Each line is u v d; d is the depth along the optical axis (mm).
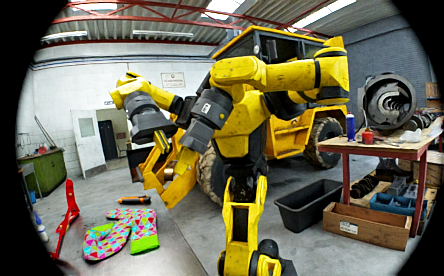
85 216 646
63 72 5228
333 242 1520
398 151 1061
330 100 422
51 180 4045
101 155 5822
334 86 406
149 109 499
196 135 413
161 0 4529
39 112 4927
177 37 6758
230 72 420
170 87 6999
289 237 1702
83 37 5419
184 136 432
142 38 6408
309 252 1461
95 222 594
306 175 3273
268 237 1752
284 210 1765
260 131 733
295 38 3070
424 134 1253
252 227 740
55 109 5179
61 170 4902
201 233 1965
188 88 7356
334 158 3439
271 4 5391
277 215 2124
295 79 411
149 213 615
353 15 6184
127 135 8937
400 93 1419
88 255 387
